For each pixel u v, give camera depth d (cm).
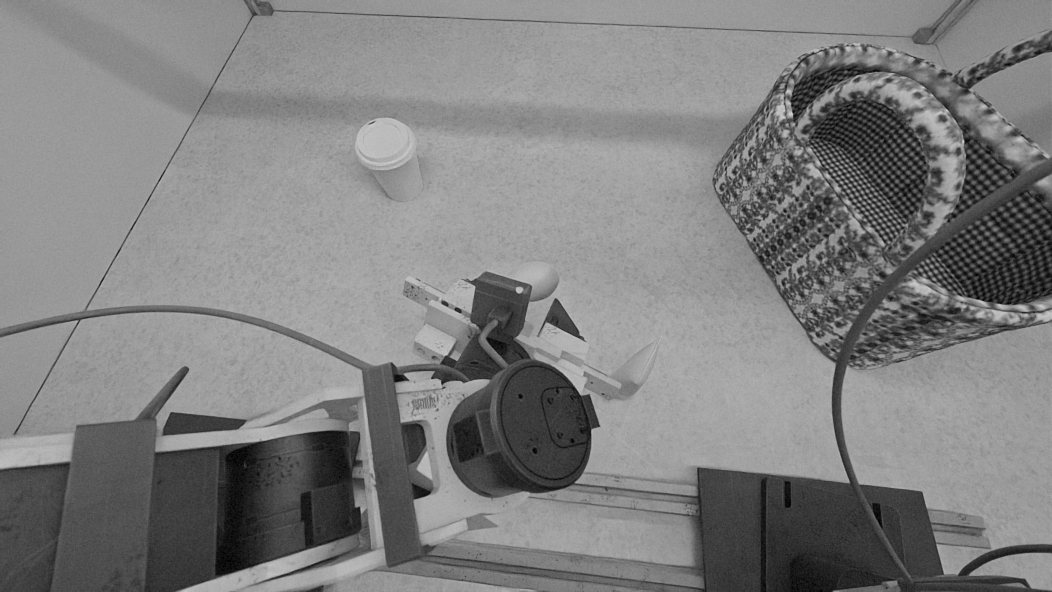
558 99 68.8
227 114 69.1
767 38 73.7
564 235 58.0
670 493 41.8
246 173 63.8
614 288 54.5
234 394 49.9
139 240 59.3
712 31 74.8
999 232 47.4
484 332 22.9
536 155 64.0
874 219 56.5
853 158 60.9
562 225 58.7
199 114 69.3
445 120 67.4
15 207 47.0
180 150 66.1
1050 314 35.3
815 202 43.7
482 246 57.5
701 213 58.9
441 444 20.3
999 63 43.1
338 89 70.9
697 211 59.1
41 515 13.0
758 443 46.3
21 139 47.0
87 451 14.2
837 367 18.9
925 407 47.5
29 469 13.2
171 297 55.4
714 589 37.9
